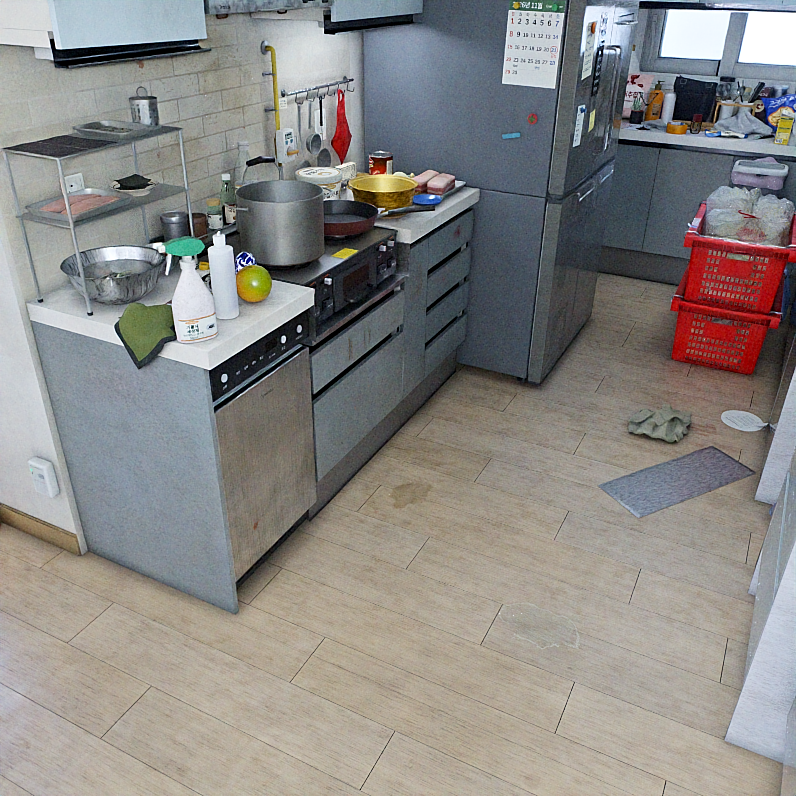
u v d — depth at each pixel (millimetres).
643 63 4724
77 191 2060
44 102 1952
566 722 1940
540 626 2221
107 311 2000
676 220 4425
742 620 2251
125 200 2000
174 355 1862
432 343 3151
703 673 2080
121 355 1955
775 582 1734
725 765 1841
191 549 2200
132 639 2160
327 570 2415
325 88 3059
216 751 1857
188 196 2193
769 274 3347
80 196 2020
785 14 4343
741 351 3554
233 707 1967
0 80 1832
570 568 2436
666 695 2016
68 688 2012
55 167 2027
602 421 3226
